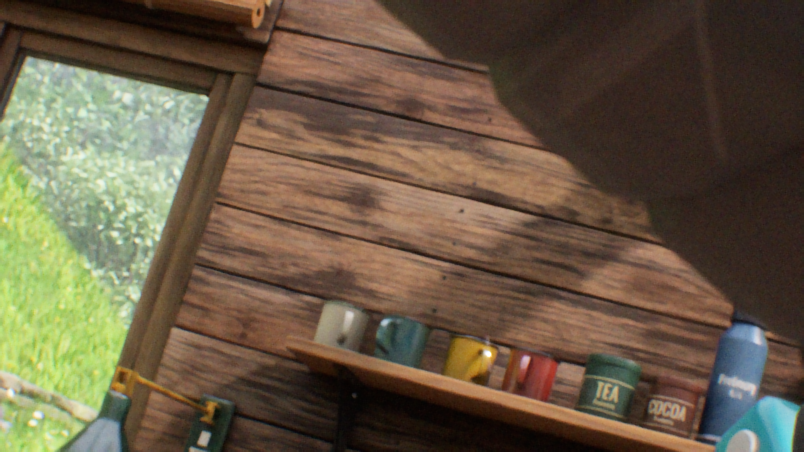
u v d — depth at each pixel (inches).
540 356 83.37
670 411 80.91
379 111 96.54
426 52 97.21
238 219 95.61
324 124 96.74
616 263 90.17
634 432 79.15
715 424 81.05
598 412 81.87
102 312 534.99
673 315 88.53
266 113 97.76
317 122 96.88
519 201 92.62
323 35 98.99
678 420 80.80
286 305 93.07
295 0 100.26
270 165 96.44
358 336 87.31
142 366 94.60
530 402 80.74
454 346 85.75
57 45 104.54
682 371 87.25
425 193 93.90
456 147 94.57
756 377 81.92
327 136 96.42
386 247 93.22
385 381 85.62
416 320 85.16
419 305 91.55
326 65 98.19
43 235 562.59
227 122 99.34
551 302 90.13
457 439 88.25
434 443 88.44
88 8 103.43
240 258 94.69
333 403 90.38
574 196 92.09
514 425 87.95
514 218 92.30
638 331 88.55
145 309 96.51
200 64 101.35
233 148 97.34
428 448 88.40
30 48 104.93
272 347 92.31
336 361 83.57
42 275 470.60
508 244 91.81
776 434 56.39
